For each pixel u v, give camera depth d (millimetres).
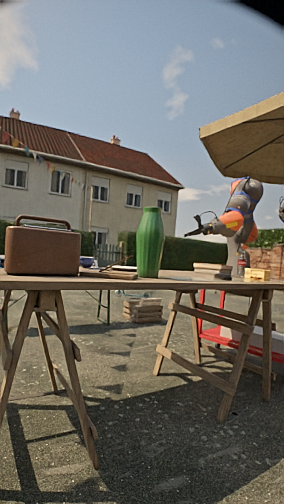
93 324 2978
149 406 1401
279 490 810
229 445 1092
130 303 3432
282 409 1387
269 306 1345
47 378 1635
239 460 994
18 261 792
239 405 1437
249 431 1193
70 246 877
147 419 1280
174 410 1373
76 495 800
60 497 784
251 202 1771
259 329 1974
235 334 1985
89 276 927
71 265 886
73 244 883
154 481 884
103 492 822
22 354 1979
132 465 962
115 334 2662
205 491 837
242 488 842
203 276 1428
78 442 1075
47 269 843
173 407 1402
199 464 976
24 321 757
